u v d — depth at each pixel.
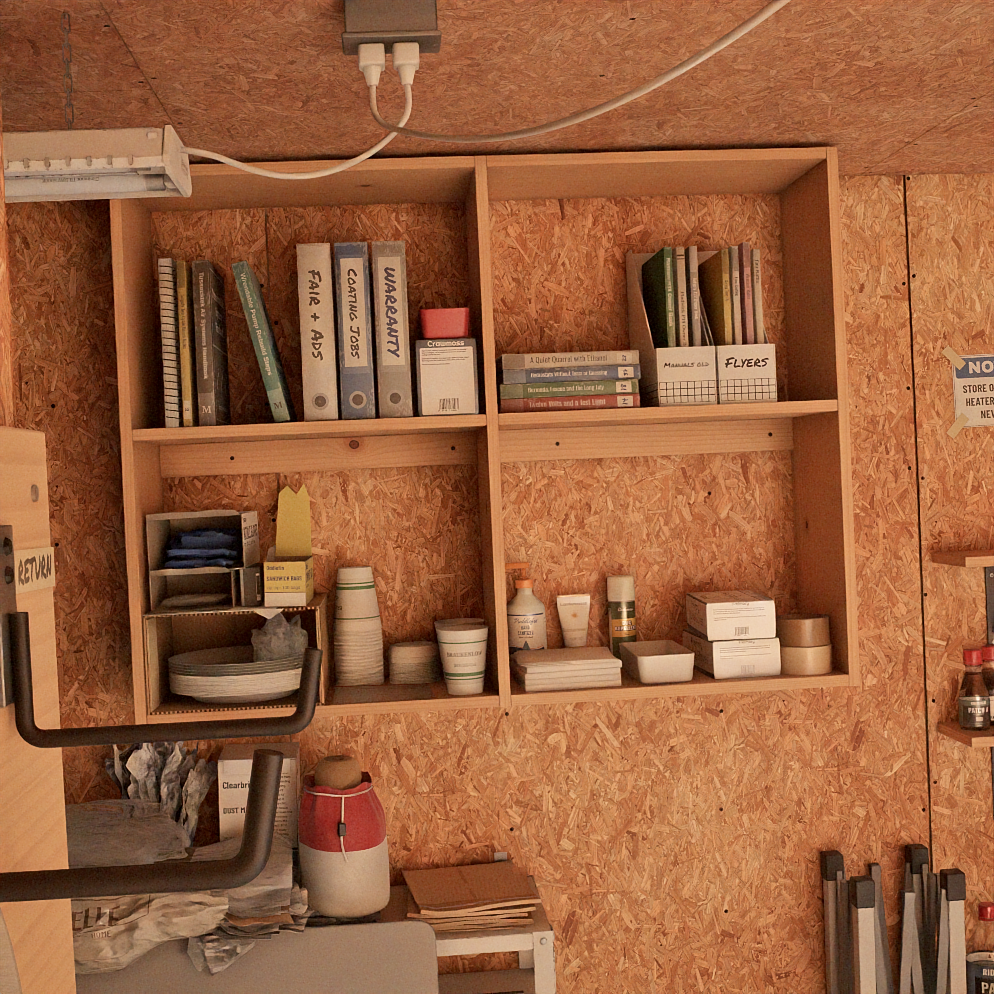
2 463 0.580
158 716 2.227
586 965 2.576
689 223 2.573
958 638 2.625
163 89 1.830
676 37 1.710
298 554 2.422
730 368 2.307
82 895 0.354
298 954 2.162
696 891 2.591
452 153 2.278
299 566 2.255
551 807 2.567
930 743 2.623
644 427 2.551
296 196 2.421
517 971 2.541
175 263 2.276
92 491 2.494
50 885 0.353
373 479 2.533
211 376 2.244
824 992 2.613
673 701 2.582
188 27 1.587
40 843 0.611
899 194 2.604
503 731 2.558
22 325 2.481
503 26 1.639
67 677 2.495
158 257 2.498
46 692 0.635
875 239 2.601
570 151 2.302
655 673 2.307
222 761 2.362
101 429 2.494
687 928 2.590
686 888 2.589
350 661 2.431
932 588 2.619
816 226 2.374
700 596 2.463
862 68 1.879
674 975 2.589
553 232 2.553
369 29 1.511
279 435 2.282
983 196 2.618
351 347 2.255
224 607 2.264
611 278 2.563
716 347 2.312
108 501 2.497
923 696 2.620
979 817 2.633
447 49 1.718
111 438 2.496
